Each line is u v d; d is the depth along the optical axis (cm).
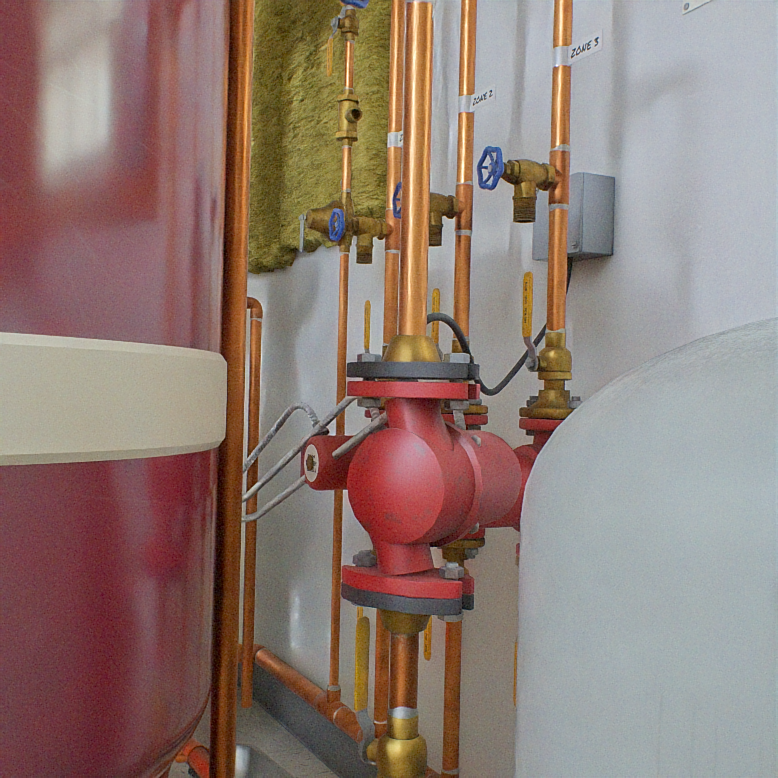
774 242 98.6
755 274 100.7
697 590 35.0
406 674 72.9
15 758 50.8
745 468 35.1
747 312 101.5
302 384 213.8
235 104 79.4
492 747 142.7
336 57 188.6
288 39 212.9
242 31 79.4
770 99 99.5
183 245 62.0
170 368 59.8
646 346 115.2
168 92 59.8
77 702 53.8
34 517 51.4
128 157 56.4
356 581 72.8
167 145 59.8
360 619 75.8
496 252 144.9
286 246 213.4
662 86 113.8
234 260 79.3
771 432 35.4
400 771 72.0
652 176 115.0
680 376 42.1
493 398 144.7
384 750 72.7
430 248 163.1
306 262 213.4
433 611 69.9
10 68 50.0
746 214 102.0
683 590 35.5
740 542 34.0
